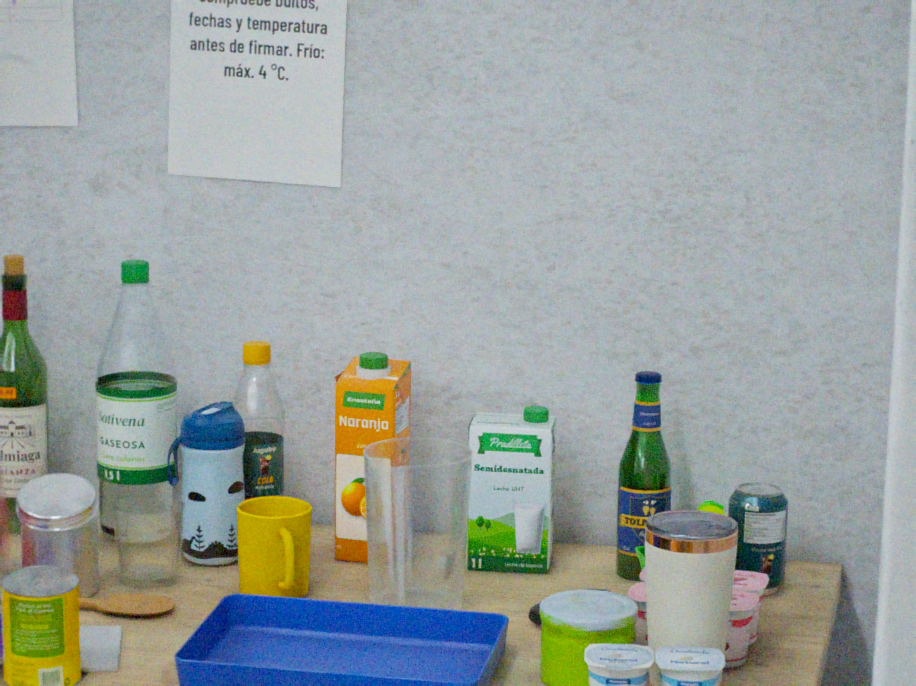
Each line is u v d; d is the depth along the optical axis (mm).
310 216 2920
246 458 2860
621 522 2800
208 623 2530
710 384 2872
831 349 2836
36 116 2956
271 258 2941
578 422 2913
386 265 2915
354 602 2586
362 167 2895
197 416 2781
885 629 1065
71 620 2419
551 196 2859
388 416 2800
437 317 2918
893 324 2816
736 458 2886
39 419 2905
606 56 2811
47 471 2933
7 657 2424
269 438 2915
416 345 2930
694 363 2870
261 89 2895
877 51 2751
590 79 2820
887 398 2836
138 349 2999
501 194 2870
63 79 2939
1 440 2897
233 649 2550
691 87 2800
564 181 2852
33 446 2905
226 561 2820
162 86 2920
